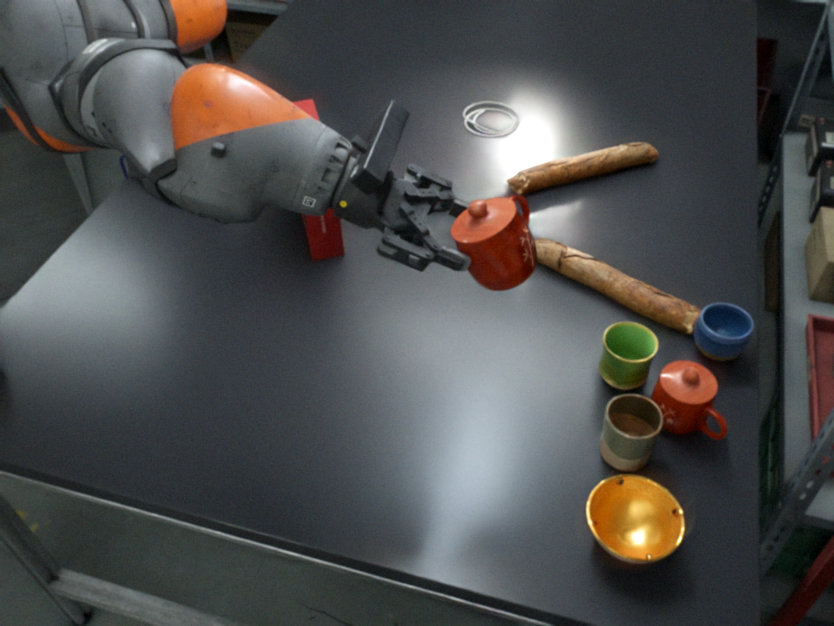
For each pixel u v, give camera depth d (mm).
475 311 1345
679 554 1019
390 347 1292
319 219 1387
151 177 864
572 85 1877
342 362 1272
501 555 1025
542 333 1304
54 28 990
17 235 2385
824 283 1702
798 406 1539
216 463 1140
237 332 1327
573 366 1251
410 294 1380
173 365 1278
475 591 991
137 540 1890
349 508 1081
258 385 1243
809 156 2092
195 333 1328
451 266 874
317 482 1112
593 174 1598
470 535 1047
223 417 1199
